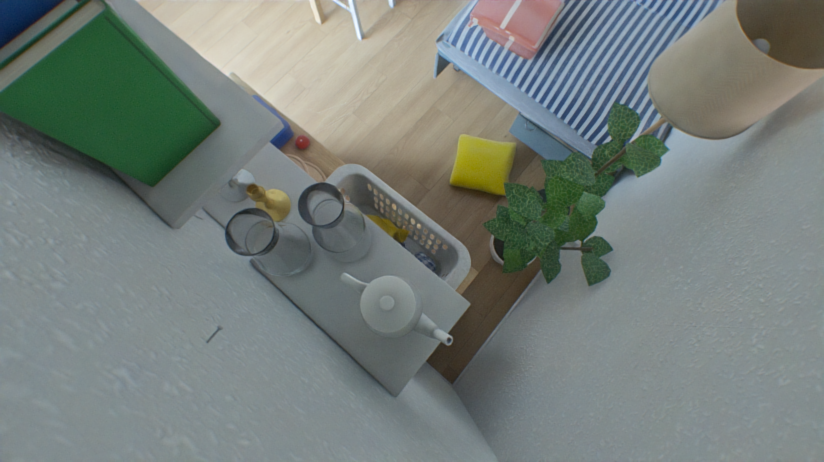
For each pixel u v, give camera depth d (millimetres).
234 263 643
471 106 2395
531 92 1894
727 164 1057
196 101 504
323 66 2475
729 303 659
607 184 1304
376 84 2439
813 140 789
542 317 1507
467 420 1215
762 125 1043
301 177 888
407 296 530
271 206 844
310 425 329
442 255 1263
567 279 1583
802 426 422
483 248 2165
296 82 2446
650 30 1951
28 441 140
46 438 146
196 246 553
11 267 215
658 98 1033
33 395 157
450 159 2305
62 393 169
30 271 224
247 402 282
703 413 545
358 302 717
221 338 345
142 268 346
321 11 2469
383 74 2457
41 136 453
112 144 448
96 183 456
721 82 878
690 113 978
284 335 501
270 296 634
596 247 1355
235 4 2604
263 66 2478
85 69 372
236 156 555
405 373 685
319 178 1401
